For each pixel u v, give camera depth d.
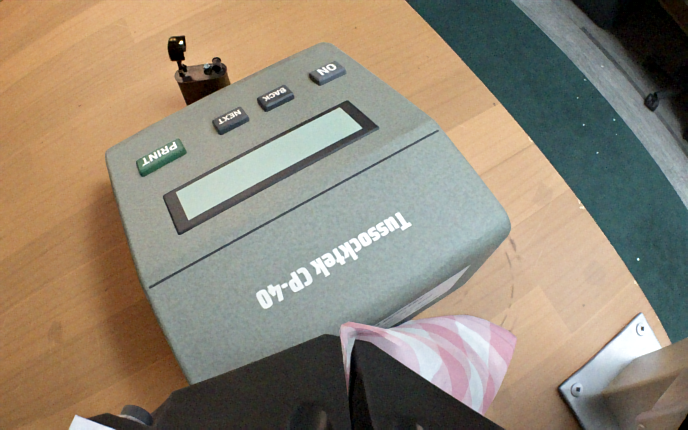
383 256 0.228
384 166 0.246
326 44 0.330
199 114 0.304
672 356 0.230
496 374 0.278
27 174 0.367
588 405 0.287
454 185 0.242
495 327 0.312
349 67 0.305
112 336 0.315
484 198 0.239
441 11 1.566
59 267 0.335
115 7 0.441
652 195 1.294
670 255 1.216
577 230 0.343
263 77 0.317
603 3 1.472
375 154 0.249
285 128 0.276
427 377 0.164
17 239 0.343
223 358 0.210
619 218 1.266
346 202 0.239
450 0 1.589
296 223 0.235
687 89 1.334
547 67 1.476
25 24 0.443
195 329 0.215
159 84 0.398
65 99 0.396
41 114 0.391
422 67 0.402
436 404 0.097
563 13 1.586
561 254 0.336
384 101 0.275
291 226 0.234
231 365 0.208
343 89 0.291
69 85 0.402
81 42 0.423
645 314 0.315
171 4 0.438
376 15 0.426
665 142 1.373
